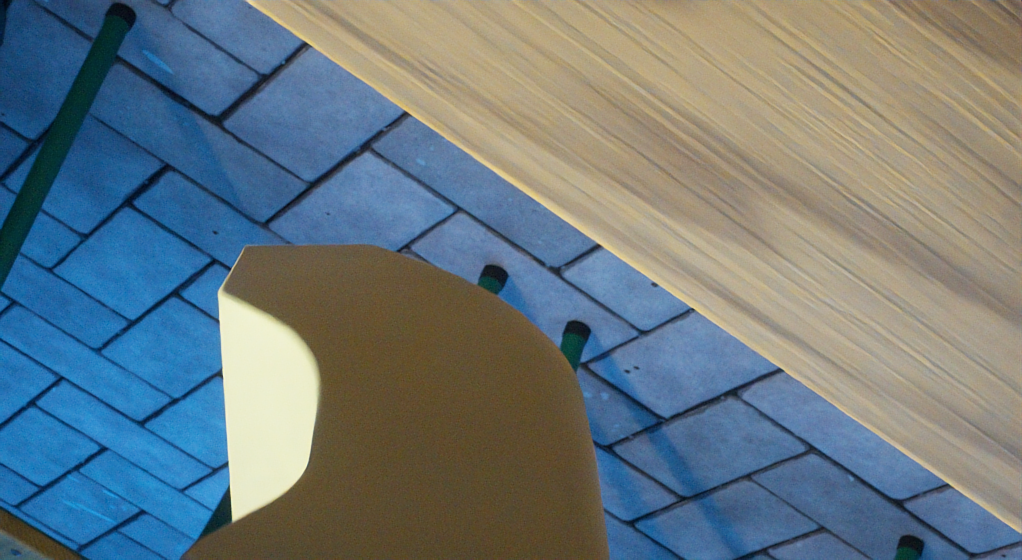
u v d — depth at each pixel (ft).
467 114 0.816
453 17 0.772
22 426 8.704
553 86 0.785
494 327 0.511
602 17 0.745
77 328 7.847
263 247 0.632
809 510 7.163
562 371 0.483
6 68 6.607
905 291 0.815
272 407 0.532
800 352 0.872
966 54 0.700
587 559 0.396
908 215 0.778
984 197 0.756
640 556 7.832
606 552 0.403
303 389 0.501
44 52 6.469
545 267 6.523
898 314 0.829
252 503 0.564
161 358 7.821
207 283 7.273
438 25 0.779
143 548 9.333
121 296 7.544
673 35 0.741
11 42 6.484
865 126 0.746
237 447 0.568
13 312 7.918
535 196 0.847
